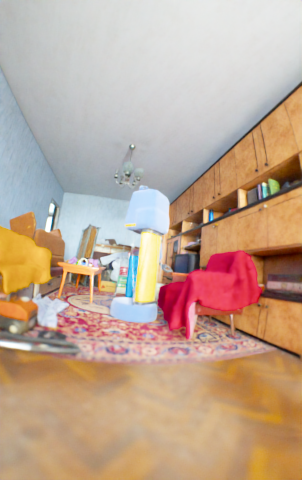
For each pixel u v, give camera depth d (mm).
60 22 1041
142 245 2072
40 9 883
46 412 473
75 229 5536
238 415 520
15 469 221
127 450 371
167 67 1539
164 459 341
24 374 662
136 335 1477
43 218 4195
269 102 1659
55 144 3131
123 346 1219
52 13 941
